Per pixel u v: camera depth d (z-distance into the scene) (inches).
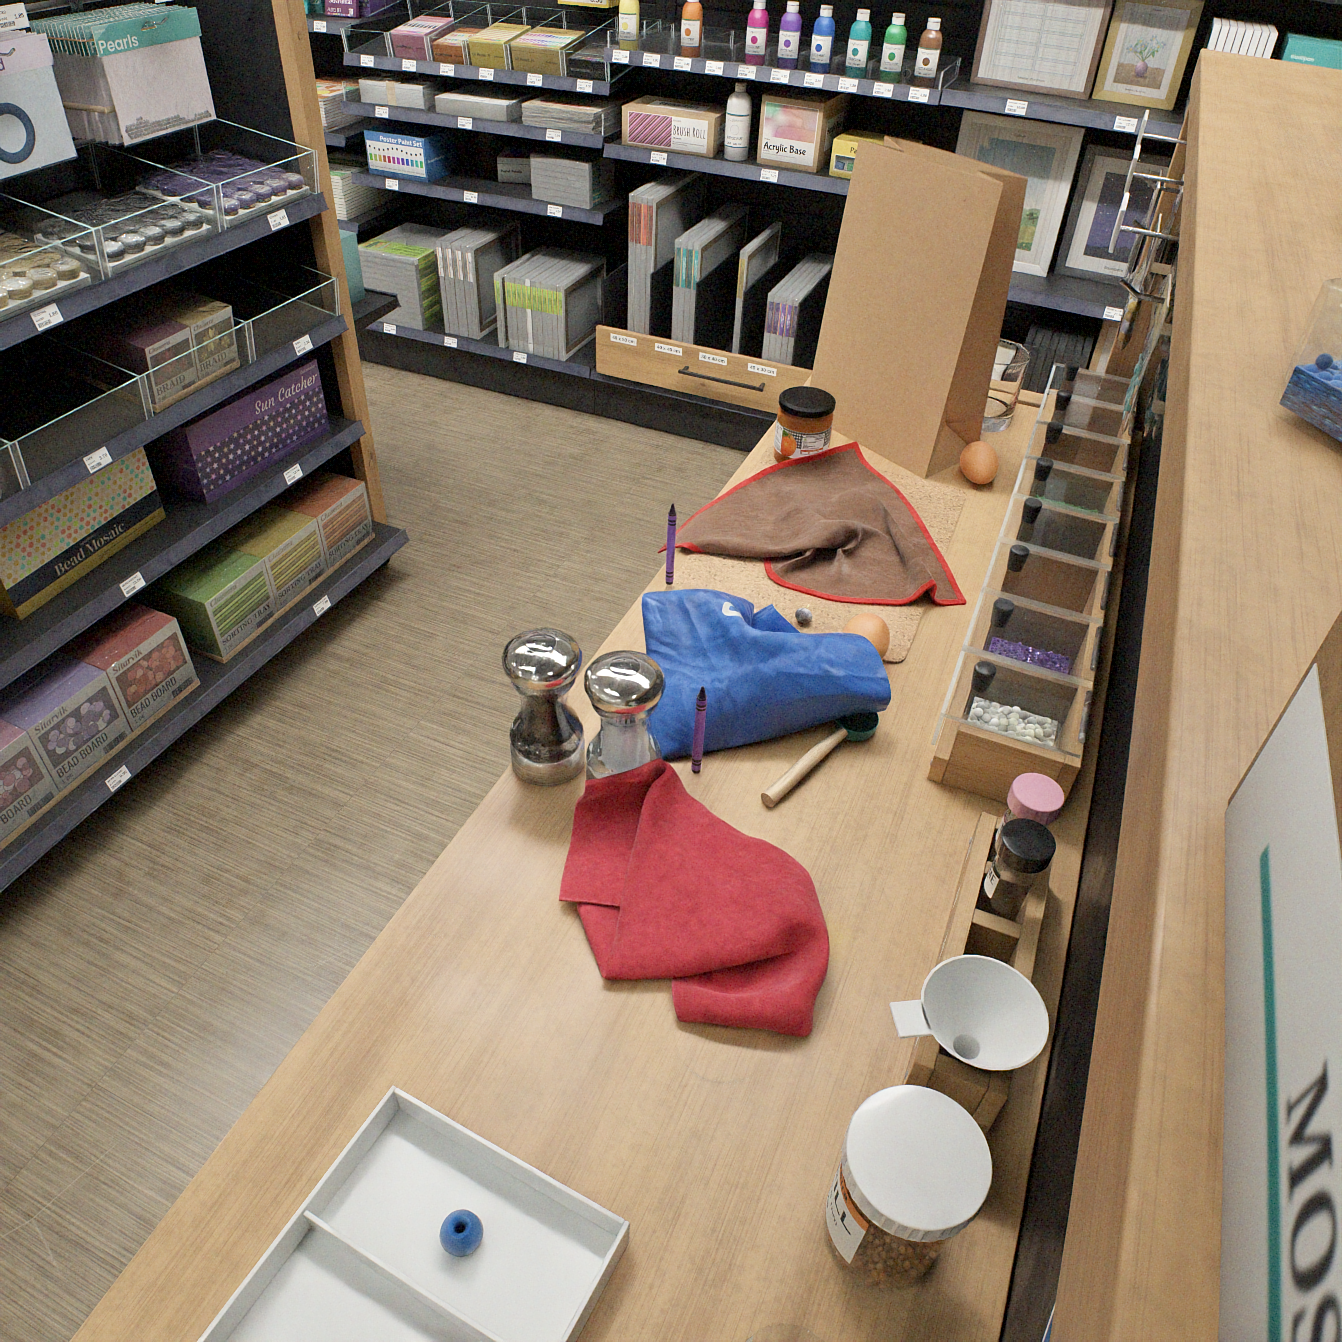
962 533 43.04
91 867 71.60
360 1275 20.50
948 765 31.38
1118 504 40.02
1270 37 79.36
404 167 120.33
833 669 31.85
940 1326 20.29
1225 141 27.63
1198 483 12.56
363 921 69.26
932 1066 22.74
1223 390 14.73
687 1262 21.12
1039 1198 21.22
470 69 109.79
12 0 61.57
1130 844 9.22
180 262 65.82
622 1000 25.83
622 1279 20.82
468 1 119.41
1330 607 10.65
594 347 126.21
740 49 104.48
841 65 99.82
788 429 45.05
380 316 89.91
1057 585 38.11
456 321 126.50
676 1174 22.54
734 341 111.96
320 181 76.03
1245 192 23.48
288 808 76.61
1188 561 11.20
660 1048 24.86
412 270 123.60
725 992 25.97
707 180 121.41
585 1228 21.43
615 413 124.95
